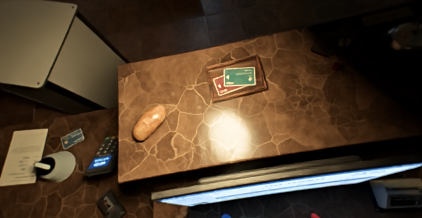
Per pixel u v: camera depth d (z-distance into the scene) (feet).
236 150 1.741
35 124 3.148
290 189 1.920
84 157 2.913
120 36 6.776
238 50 2.026
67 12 3.398
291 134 1.730
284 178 1.252
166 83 2.007
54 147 3.006
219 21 6.529
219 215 2.206
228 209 2.213
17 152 3.040
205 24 6.555
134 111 1.955
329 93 1.799
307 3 6.346
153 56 6.416
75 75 3.579
